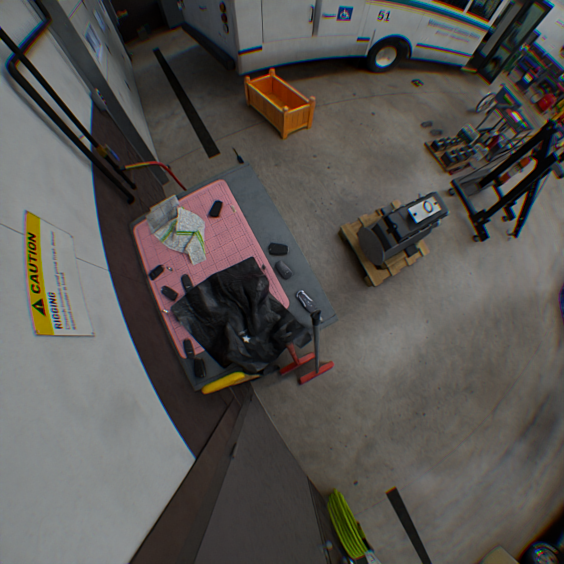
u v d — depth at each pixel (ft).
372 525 5.039
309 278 3.012
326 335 6.326
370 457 5.662
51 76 1.301
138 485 0.980
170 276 3.008
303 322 2.922
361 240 5.956
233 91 7.910
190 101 7.847
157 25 9.727
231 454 2.530
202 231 3.013
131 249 2.930
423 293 6.506
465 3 3.261
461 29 4.732
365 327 6.354
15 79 0.675
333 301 6.478
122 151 3.967
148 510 0.870
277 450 4.632
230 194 3.199
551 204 7.420
